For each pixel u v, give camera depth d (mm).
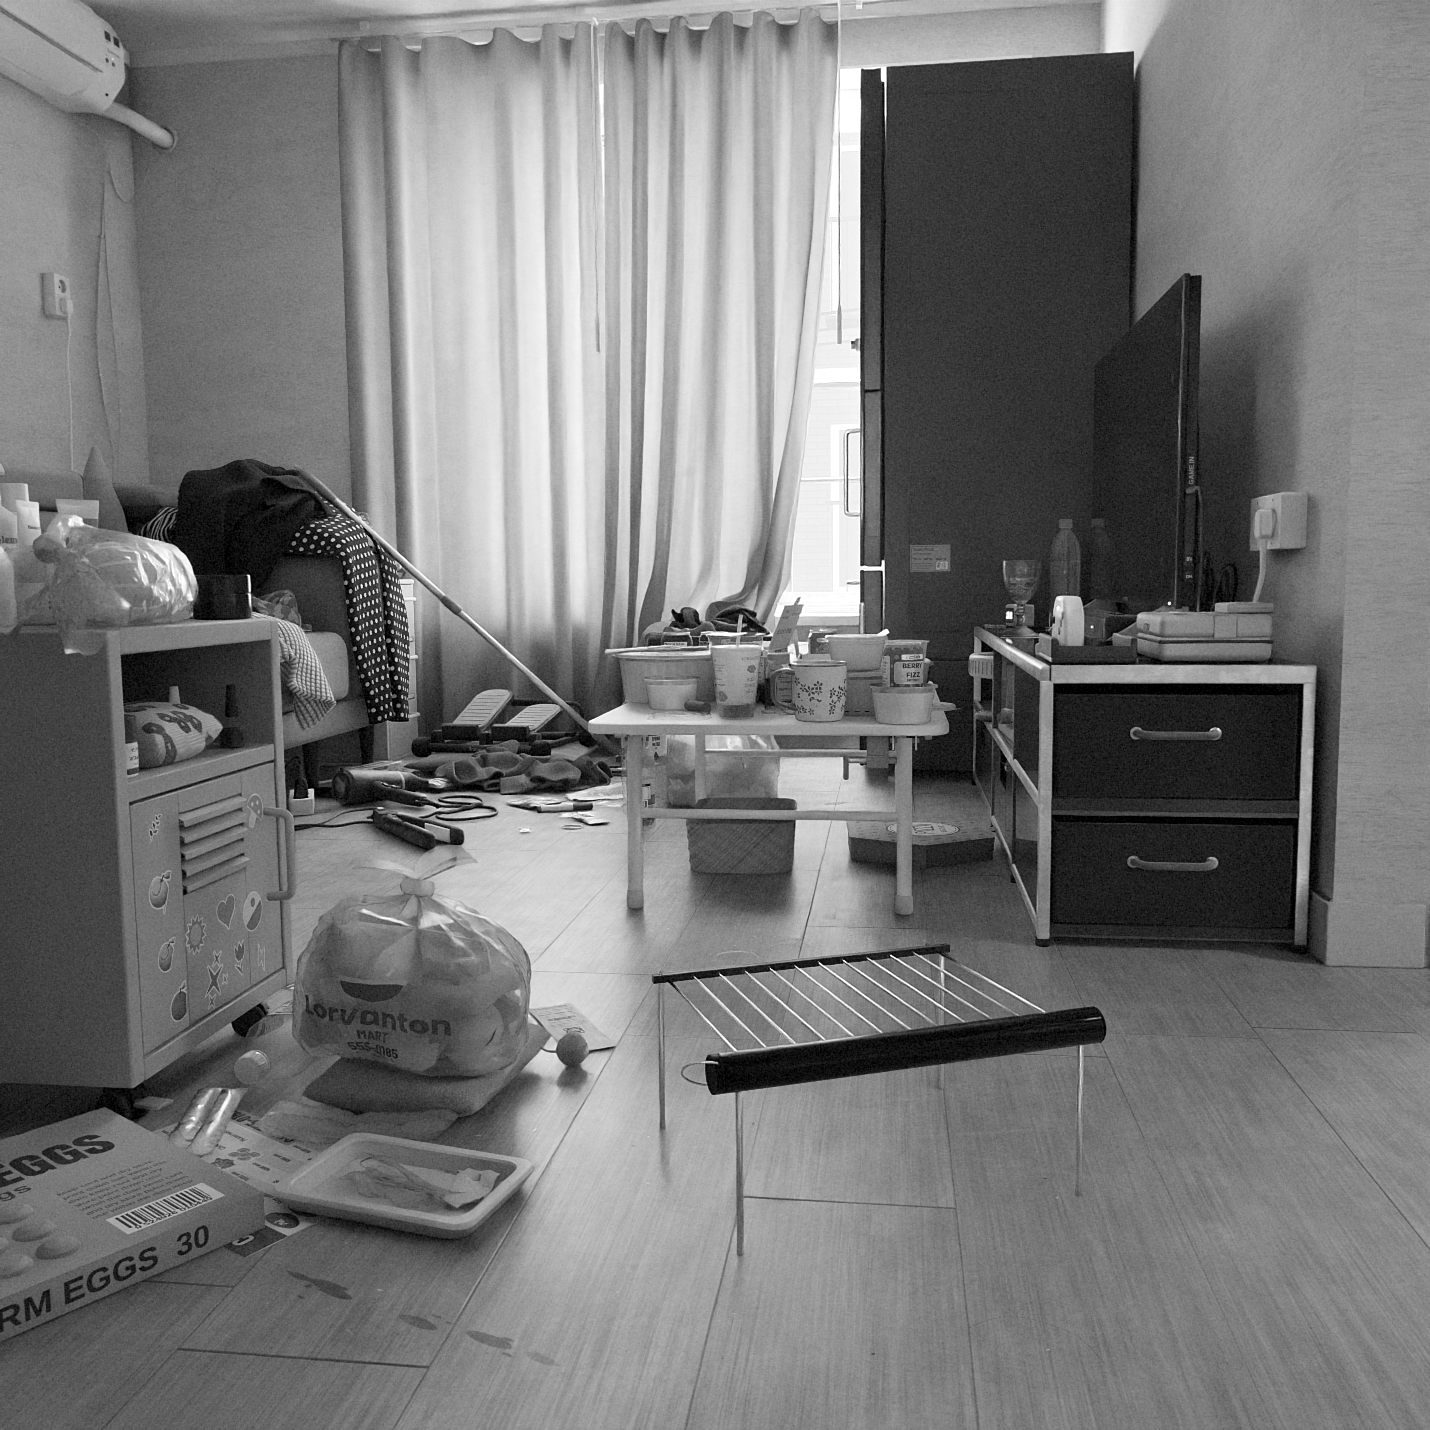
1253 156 2250
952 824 2670
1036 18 3932
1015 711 2320
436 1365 923
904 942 1978
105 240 4172
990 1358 924
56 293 3898
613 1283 1028
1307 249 1957
